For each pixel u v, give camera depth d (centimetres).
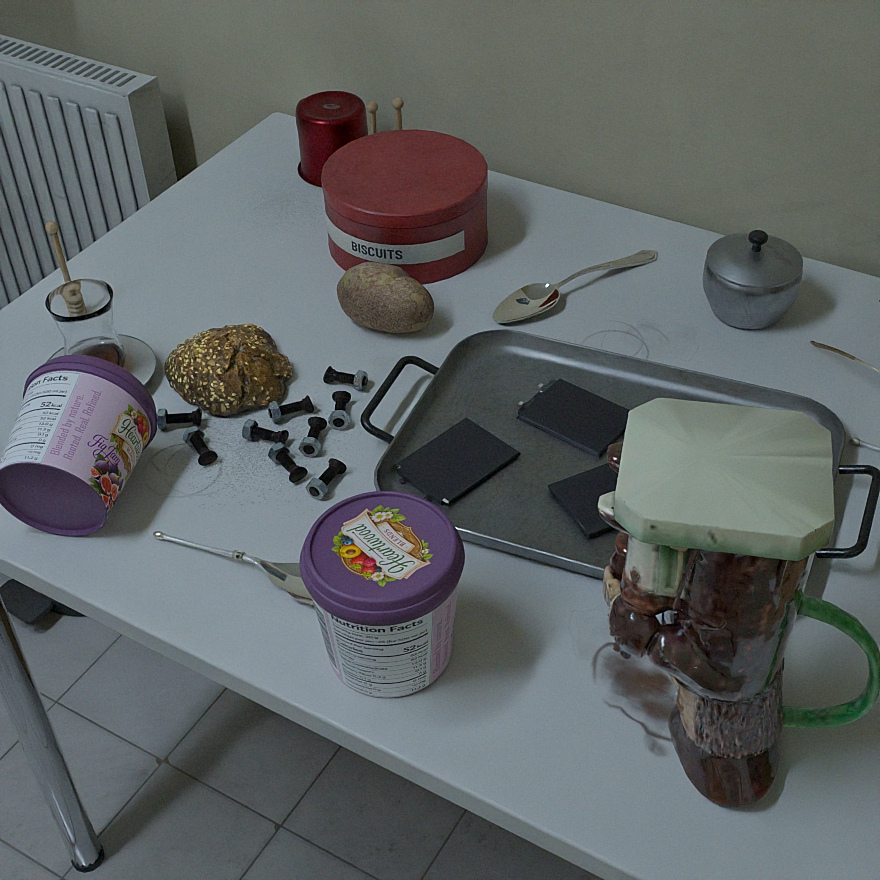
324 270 132.2
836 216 128.2
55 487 100.6
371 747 89.3
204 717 180.2
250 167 148.3
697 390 115.0
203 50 160.4
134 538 104.4
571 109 137.0
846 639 94.4
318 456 111.1
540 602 98.0
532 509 105.0
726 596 72.8
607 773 86.6
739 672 77.1
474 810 86.9
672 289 127.8
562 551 101.5
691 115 129.9
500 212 139.4
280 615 97.9
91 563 102.5
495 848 163.7
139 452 106.0
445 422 113.4
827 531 69.7
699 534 69.9
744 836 82.8
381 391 112.4
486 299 127.5
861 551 97.0
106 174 168.4
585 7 128.8
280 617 97.7
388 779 171.8
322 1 145.9
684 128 131.2
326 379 117.5
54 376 103.4
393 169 130.5
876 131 120.6
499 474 108.3
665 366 115.5
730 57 123.9
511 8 133.4
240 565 101.8
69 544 104.2
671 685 91.8
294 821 167.5
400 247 126.5
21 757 176.2
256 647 95.6
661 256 132.1
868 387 115.6
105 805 170.2
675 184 135.9
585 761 87.3
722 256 119.9
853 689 91.1
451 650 94.1
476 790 85.9
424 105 147.2
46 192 177.9
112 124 161.7
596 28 129.6
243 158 149.9
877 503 104.7
